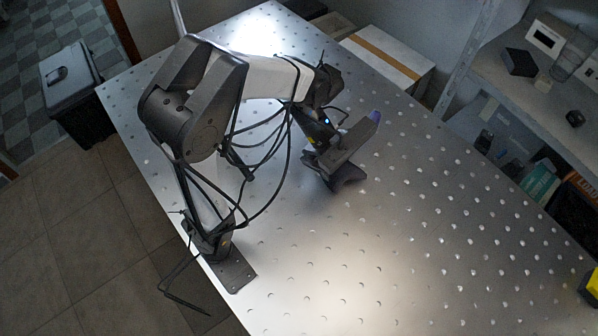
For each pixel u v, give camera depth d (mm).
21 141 1744
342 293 627
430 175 767
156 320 1267
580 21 791
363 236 688
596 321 571
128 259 1399
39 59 2163
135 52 1647
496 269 646
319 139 616
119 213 1516
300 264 657
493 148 1105
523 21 907
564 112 703
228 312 1298
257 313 605
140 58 1695
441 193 742
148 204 1545
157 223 1495
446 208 722
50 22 2436
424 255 678
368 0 1499
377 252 670
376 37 1413
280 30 1047
